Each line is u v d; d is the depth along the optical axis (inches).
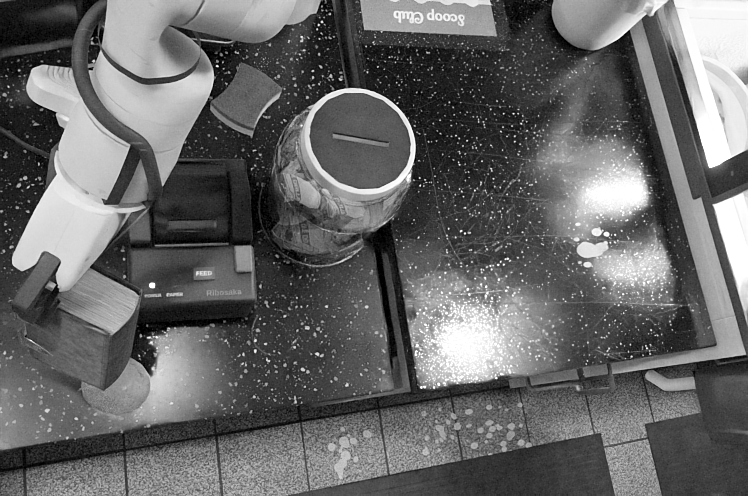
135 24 13.87
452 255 37.81
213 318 33.84
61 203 17.75
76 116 16.98
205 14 14.09
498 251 38.73
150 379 32.75
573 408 72.87
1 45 33.81
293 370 34.86
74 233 18.28
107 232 19.03
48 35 34.40
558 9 43.27
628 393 75.33
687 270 42.27
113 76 15.48
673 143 43.85
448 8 42.53
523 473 69.09
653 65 45.02
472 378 36.11
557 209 40.71
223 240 31.42
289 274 36.21
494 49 42.66
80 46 15.64
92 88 15.63
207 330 34.16
